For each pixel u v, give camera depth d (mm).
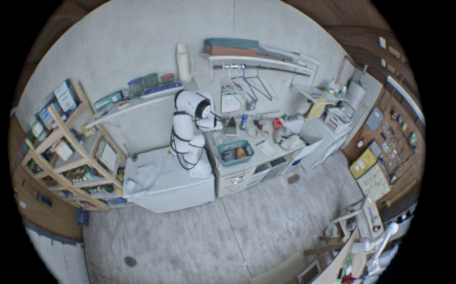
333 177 1741
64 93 329
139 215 1398
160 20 454
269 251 1093
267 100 1307
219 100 1134
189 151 809
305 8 421
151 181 956
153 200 1037
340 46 740
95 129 750
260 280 798
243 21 596
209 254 1121
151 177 975
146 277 737
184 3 403
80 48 260
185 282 800
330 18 349
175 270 915
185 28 563
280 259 976
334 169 1869
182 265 983
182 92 550
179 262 1009
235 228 1371
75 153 581
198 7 454
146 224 1323
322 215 1287
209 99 604
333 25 433
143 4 302
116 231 1122
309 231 1168
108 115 570
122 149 1140
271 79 1094
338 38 637
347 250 359
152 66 697
